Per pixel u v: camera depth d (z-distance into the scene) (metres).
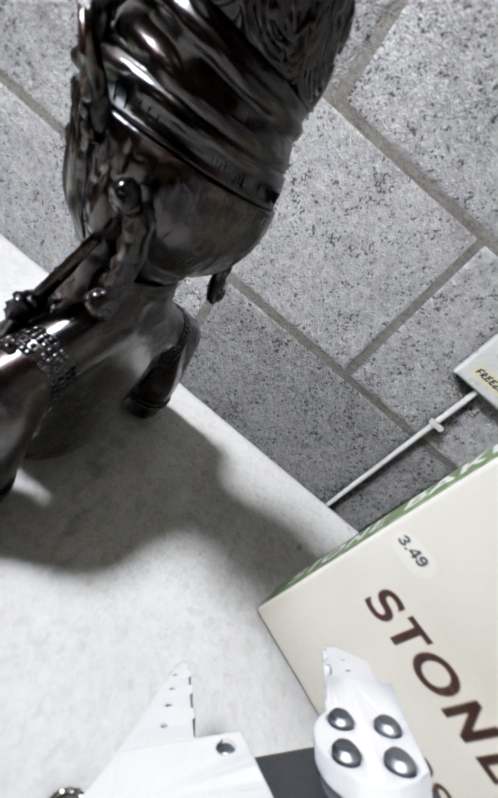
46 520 0.174
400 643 0.159
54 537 0.171
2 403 0.113
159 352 0.193
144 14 0.086
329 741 0.072
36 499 0.178
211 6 0.081
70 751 0.127
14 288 0.278
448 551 0.144
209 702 0.163
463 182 0.380
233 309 0.511
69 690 0.137
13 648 0.136
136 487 0.219
